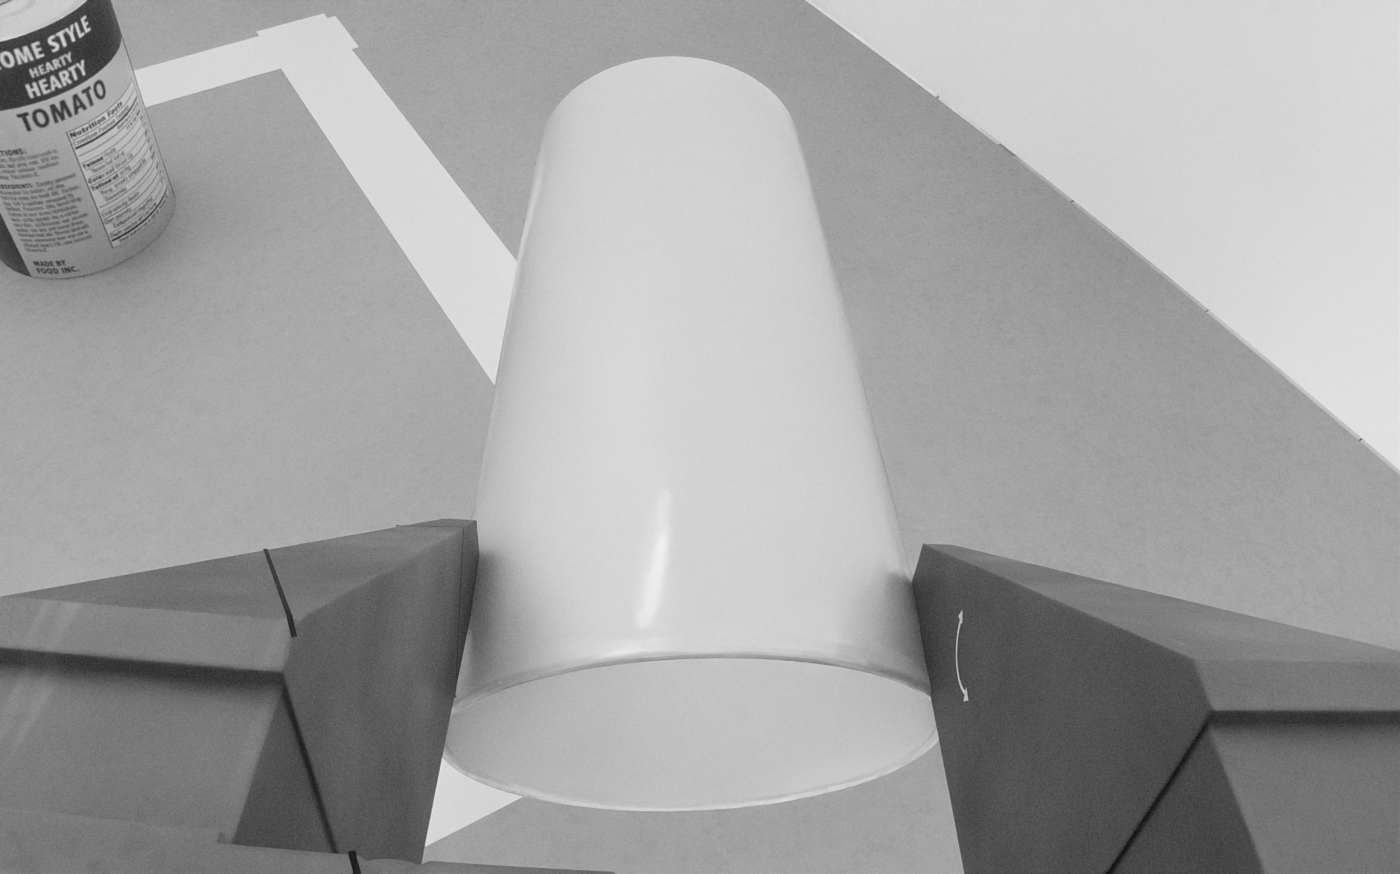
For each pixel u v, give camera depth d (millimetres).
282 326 426
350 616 97
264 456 383
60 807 70
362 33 575
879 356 434
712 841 303
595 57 569
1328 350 419
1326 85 378
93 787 71
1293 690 82
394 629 115
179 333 420
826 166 516
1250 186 423
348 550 124
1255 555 379
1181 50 426
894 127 542
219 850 65
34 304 427
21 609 80
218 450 384
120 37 409
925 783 318
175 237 458
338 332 425
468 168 499
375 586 106
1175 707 87
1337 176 388
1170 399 428
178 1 593
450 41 573
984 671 138
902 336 442
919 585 174
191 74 543
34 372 403
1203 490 398
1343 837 74
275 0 596
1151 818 90
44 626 79
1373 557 381
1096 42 462
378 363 416
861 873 299
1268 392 435
